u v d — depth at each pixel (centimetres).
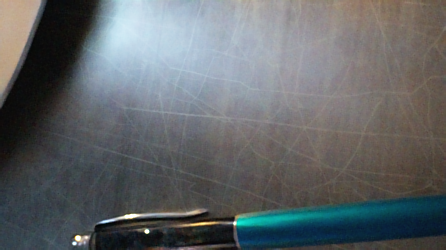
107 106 17.0
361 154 13.5
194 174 15.5
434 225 11.8
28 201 18.1
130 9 16.9
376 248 13.2
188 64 15.9
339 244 13.5
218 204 15.1
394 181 13.1
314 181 13.9
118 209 16.5
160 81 16.2
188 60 15.9
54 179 17.7
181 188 15.6
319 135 14.0
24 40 16.5
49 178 17.8
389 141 13.2
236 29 15.3
